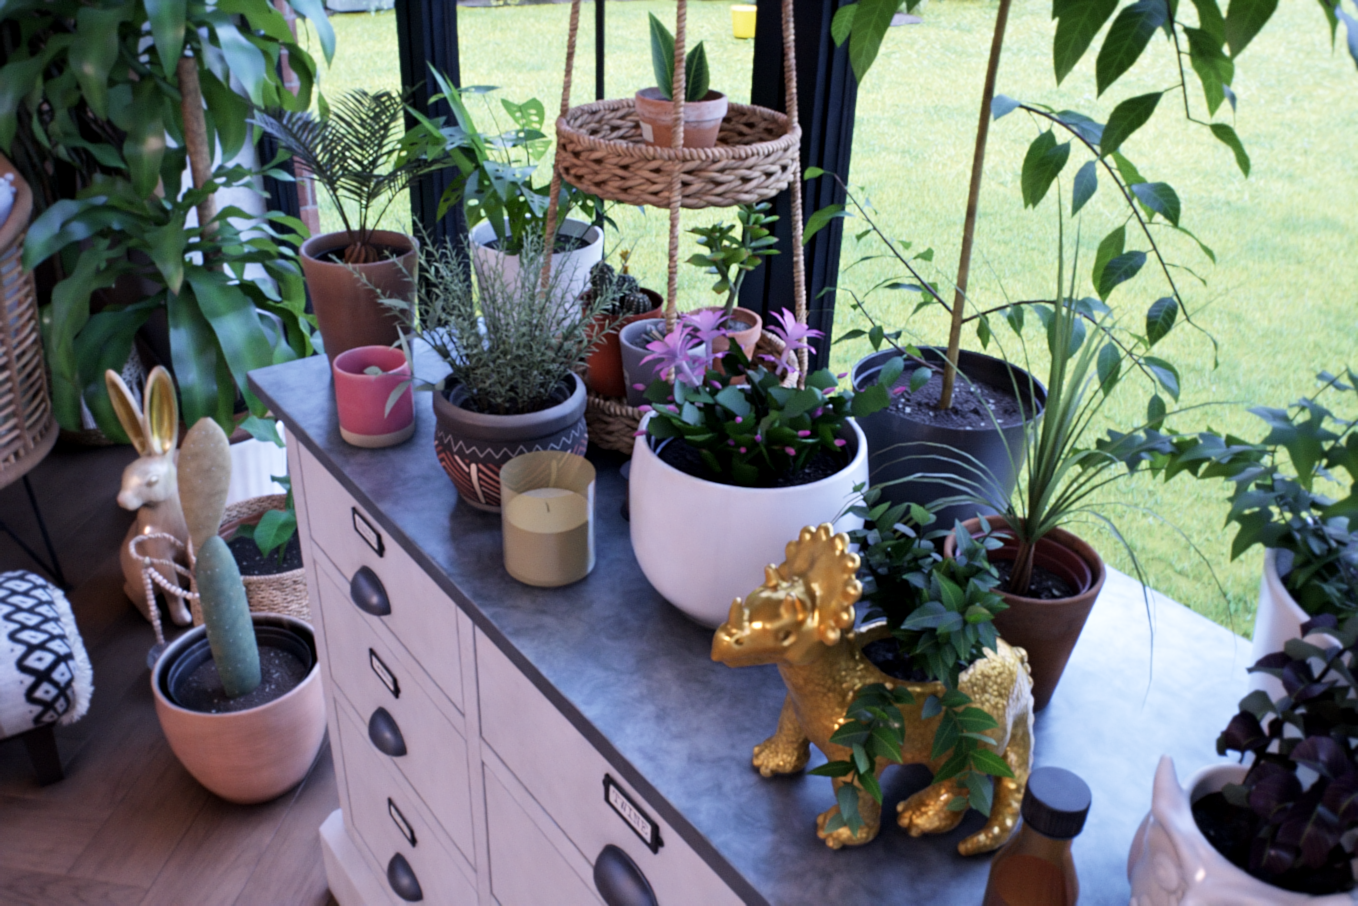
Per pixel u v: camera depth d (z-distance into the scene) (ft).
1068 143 2.483
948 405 3.222
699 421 2.857
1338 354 13.002
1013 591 2.688
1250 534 2.309
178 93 7.357
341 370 3.815
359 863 5.268
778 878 2.279
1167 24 2.284
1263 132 23.906
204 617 5.693
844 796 2.045
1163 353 12.980
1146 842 2.034
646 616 3.032
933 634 2.126
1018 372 3.330
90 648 7.267
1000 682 2.307
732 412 2.919
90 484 9.050
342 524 4.147
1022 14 39.876
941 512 3.139
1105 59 2.054
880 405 2.859
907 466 3.092
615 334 3.907
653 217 16.972
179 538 7.364
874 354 3.382
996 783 2.417
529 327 3.302
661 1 39.438
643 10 37.205
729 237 3.857
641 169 3.325
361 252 4.081
